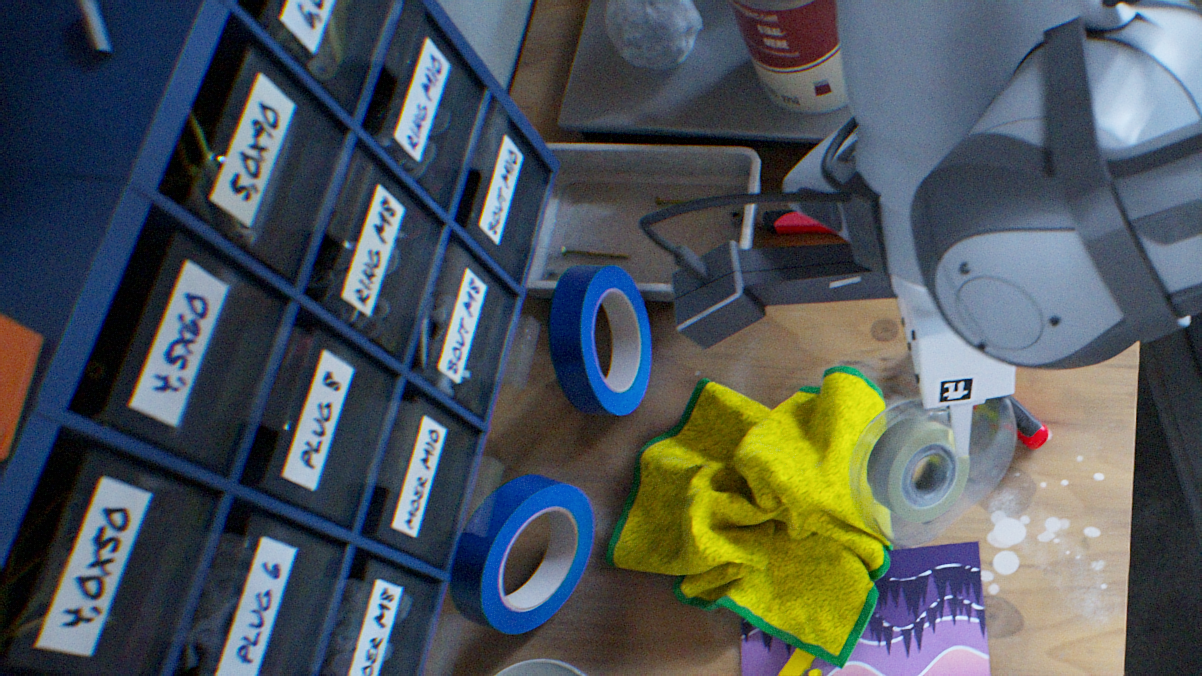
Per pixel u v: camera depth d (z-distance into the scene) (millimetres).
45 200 395
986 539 785
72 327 379
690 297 513
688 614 769
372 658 551
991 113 376
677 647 761
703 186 886
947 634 760
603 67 880
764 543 749
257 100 455
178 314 423
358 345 526
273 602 482
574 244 869
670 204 881
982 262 354
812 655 747
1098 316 362
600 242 869
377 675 556
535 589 749
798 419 790
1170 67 387
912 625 762
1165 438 1739
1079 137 334
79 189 396
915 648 757
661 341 842
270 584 479
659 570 765
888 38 394
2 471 359
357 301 524
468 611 685
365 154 530
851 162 510
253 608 470
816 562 770
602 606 771
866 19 393
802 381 829
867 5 388
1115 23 386
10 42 419
